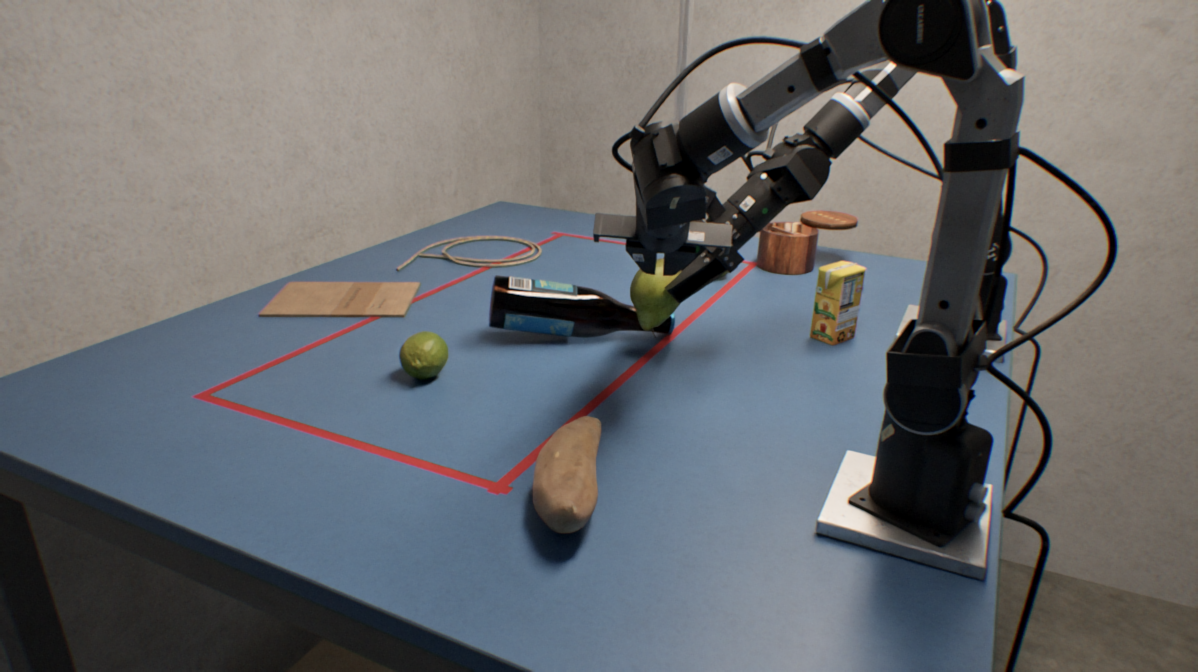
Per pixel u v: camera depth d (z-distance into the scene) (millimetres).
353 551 673
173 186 1242
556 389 963
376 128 1643
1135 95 1667
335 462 802
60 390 935
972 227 603
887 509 709
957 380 627
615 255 1482
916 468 682
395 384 967
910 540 678
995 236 1040
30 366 1093
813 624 605
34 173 1052
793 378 1006
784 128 1984
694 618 608
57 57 1052
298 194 1481
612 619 605
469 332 1124
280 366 1008
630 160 2182
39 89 1039
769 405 936
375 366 1013
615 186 2228
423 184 1821
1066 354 1900
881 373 1025
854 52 605
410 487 764
